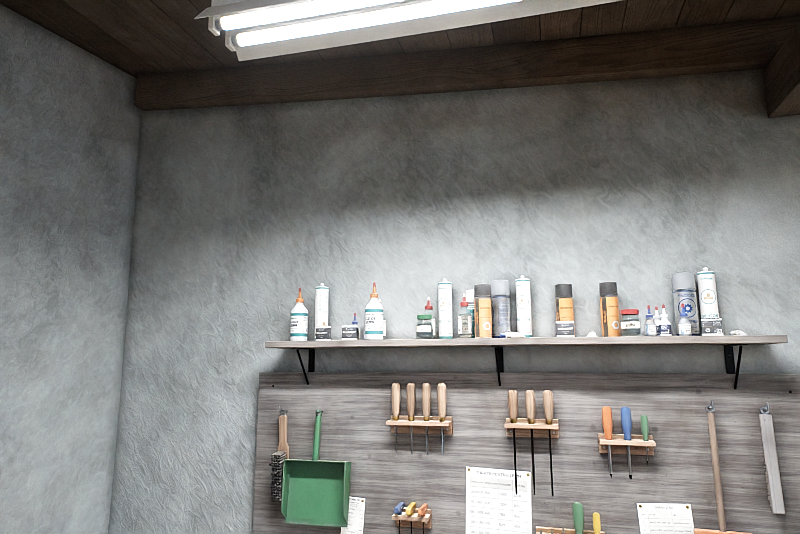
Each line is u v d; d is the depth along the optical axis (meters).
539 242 1.987
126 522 2.236
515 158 2.055
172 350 2.302
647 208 1.912
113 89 2.412
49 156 2.141
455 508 1.896
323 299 2.081
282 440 2.055
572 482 1.815
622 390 1.818
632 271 1.893
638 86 1.981
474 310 1.870
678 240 1.872
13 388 1.969
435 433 1.932
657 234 1.891
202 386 2.242
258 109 2.372
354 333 1.952
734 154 1.869
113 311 2.332
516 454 1.871
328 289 2.107
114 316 2.335
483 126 2.105
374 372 2.039
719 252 1.835
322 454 2.042
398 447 1.975
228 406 2.200
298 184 2.270
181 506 2.186
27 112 2.081
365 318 1.955
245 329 2.232
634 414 1.799
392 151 2.185
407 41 2.088
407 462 1.959
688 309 1.750
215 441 2.192
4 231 1.979
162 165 2.454
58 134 2.179
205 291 2.305
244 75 2.341
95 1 1.973
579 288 1.929
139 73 2.478
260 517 2.067
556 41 2.018
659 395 1.789
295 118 2.319
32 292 2.047
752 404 1.722
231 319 2.255
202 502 2.167
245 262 2.278
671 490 1.742
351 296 2.138
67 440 2.126
